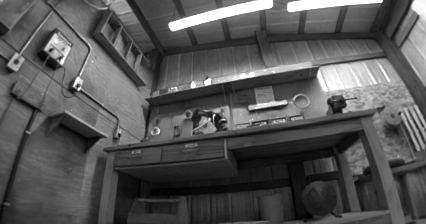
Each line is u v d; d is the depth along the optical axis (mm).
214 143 1320
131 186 1948
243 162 1835
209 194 2020
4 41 841
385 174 910
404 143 1534
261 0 1847
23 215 844
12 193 813
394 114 1579
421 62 1586
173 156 1364
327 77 2216
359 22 2231
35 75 1058
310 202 1138
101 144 1628
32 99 1000
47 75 1153
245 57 2742
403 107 1684
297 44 2591
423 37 1463
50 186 1069
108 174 1480
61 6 1269
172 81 2940
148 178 1824
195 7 2525
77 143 1365
